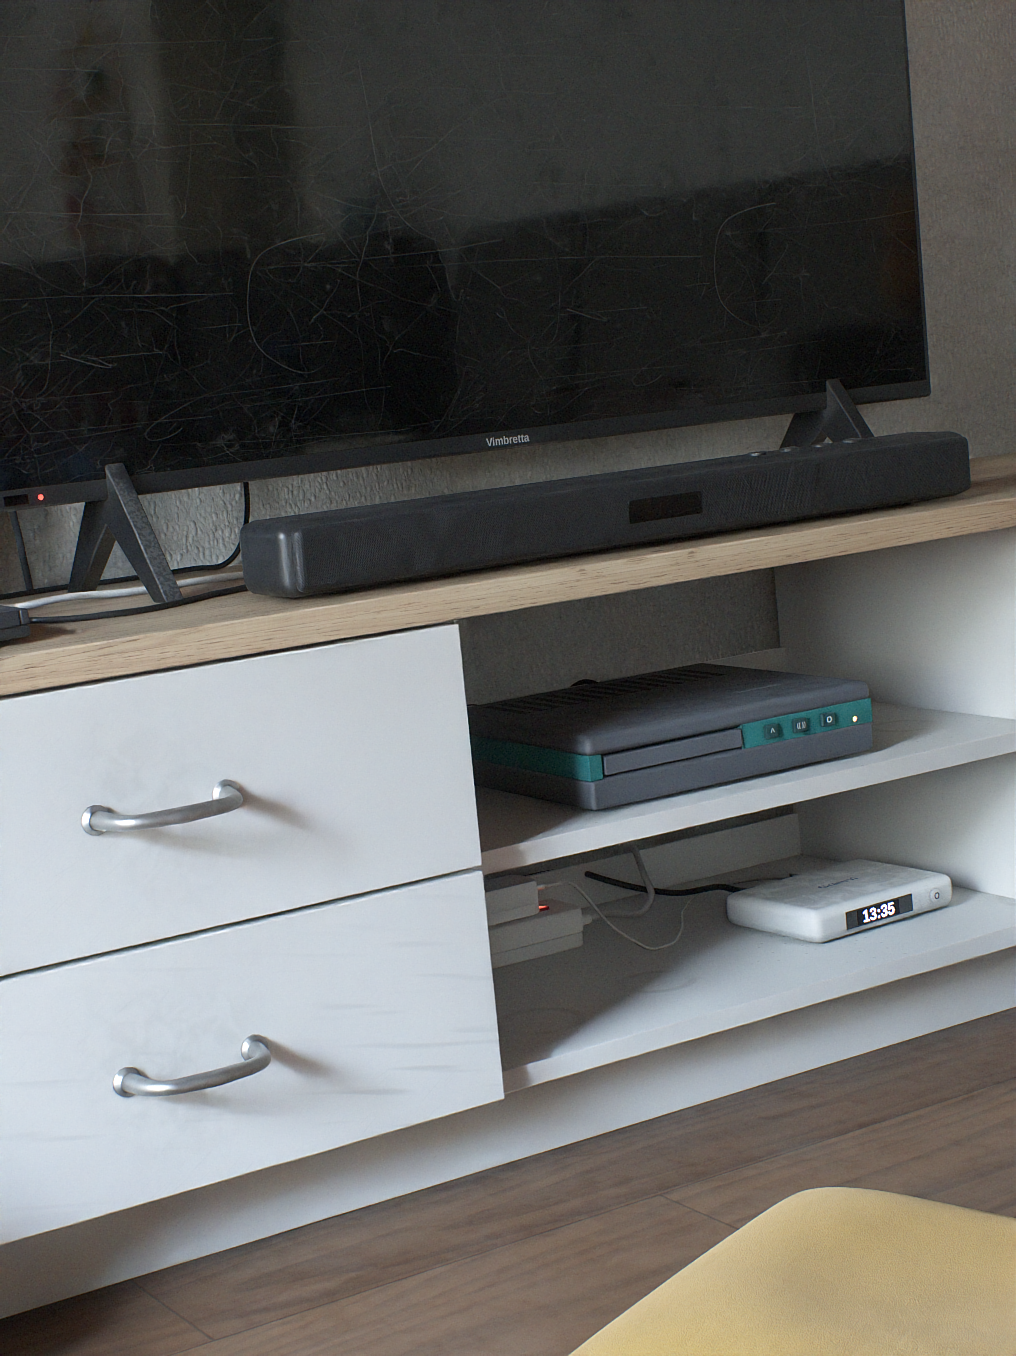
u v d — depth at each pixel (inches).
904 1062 79.18
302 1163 69.38
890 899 82.85
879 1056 80.05
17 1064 62.09
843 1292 50.73
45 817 62.00
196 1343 61.96
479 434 79.64
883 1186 68.33
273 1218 69.01
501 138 79.24
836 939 82.06
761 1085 78.22
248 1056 65.44
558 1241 66.54
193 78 73.29
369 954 67.43
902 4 87.90
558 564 71.15
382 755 67.19
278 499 85.60
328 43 75.63
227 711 64.54
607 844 72.85
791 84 85.43
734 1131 74.09
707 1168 71.11
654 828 73.74
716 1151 72.48
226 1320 63.26
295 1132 66.58
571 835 72.12
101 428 72.53
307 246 75.75
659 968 80.53
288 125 75.10
